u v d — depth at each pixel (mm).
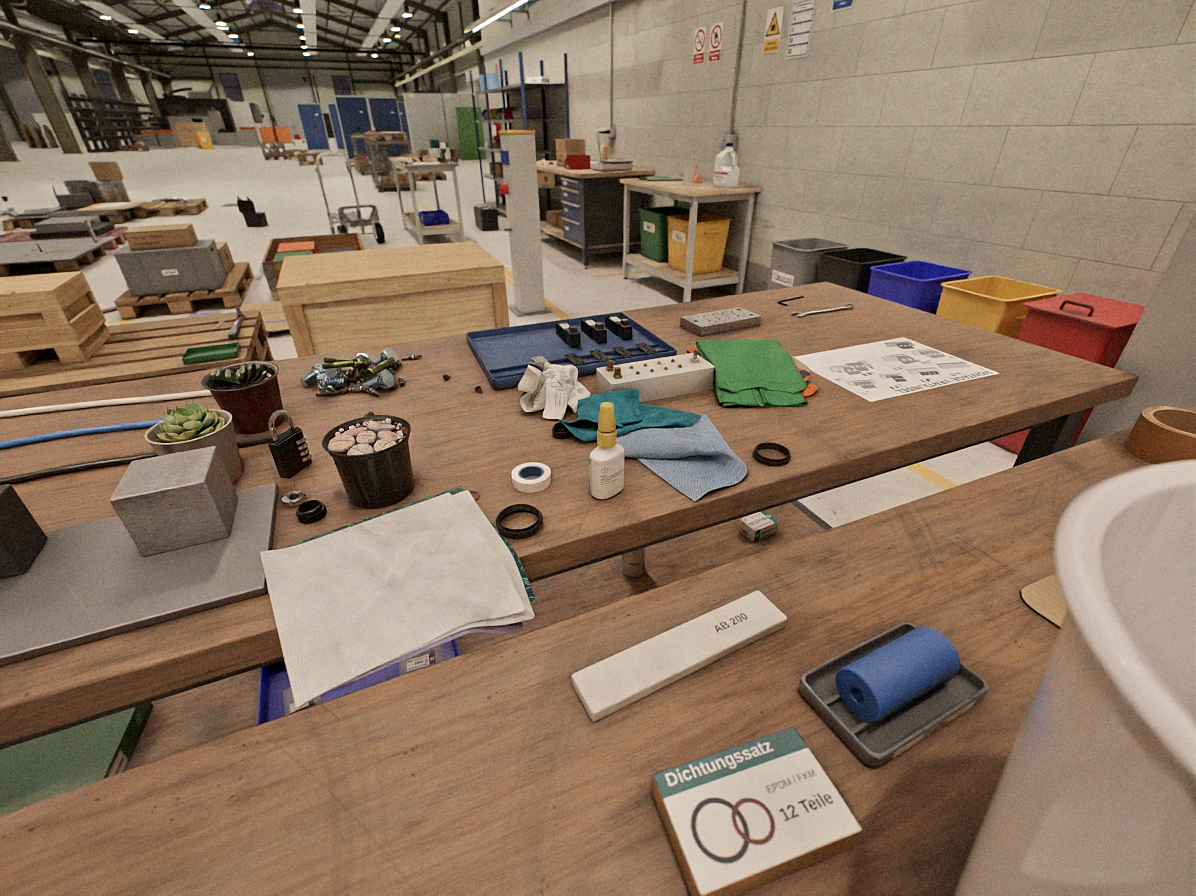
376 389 962
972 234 2802
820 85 3445
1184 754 139
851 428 822
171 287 4377
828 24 3306
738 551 1580
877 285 2876
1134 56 2133
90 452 786
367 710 435
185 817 371
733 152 4037
